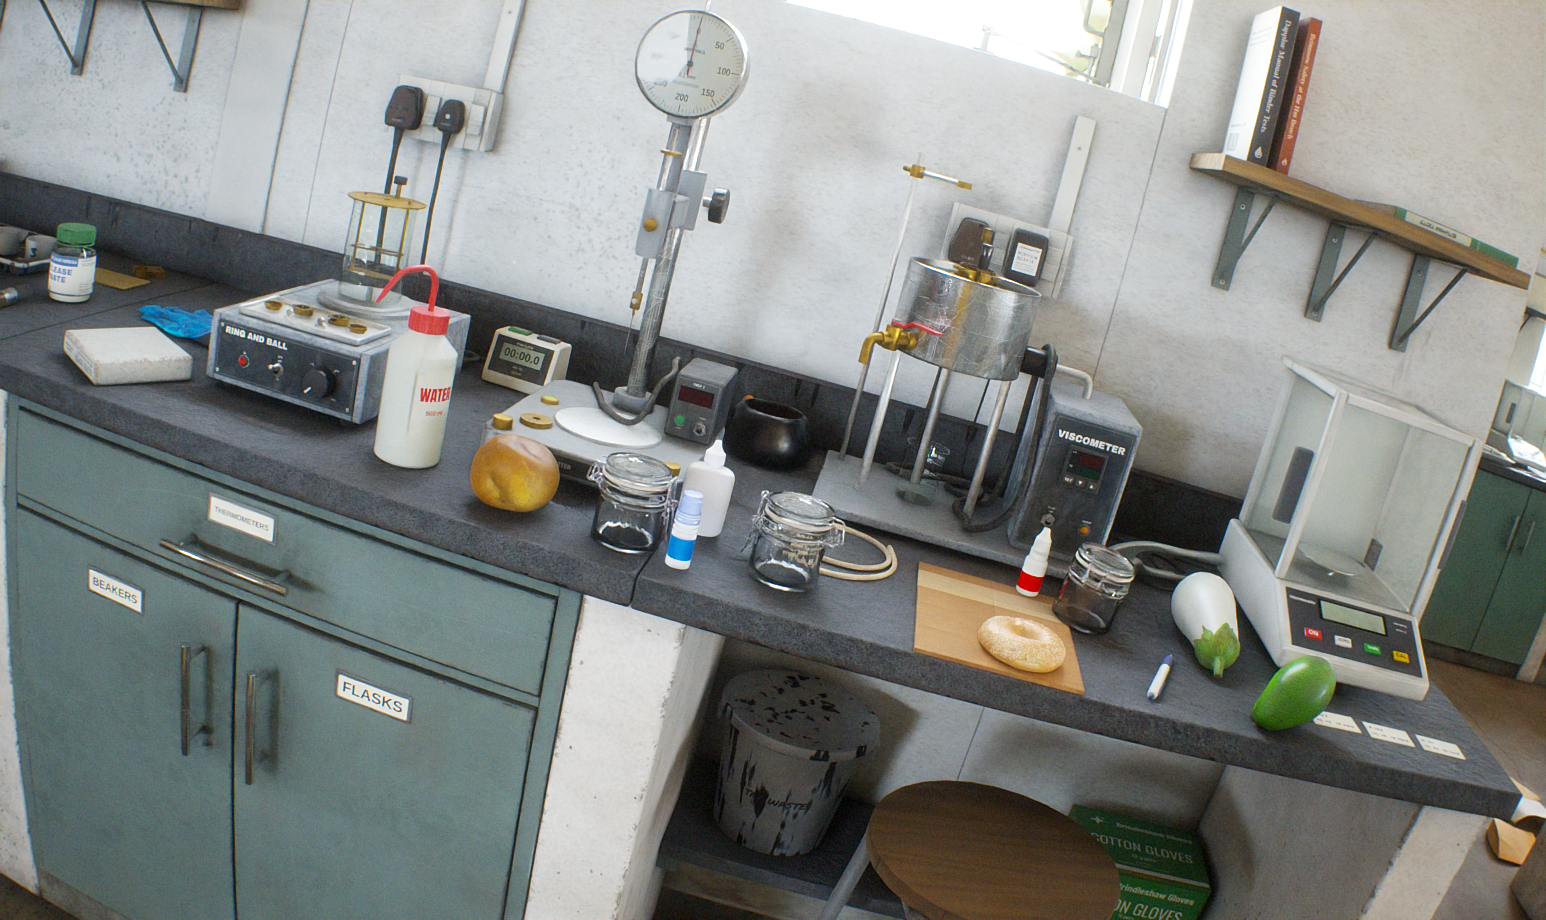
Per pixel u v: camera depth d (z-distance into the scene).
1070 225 1.569
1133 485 1.611
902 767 1.795
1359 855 1.176
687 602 1.090
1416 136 1.462
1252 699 1.145
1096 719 1.066
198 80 1.678
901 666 1.078
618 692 1.156
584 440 1.283
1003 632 1.093
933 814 1.331
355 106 1.657
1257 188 1.419
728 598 1.093
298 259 1.694
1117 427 1.328
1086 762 1.754
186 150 1.709
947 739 1.774
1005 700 1.073
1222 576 1.463
